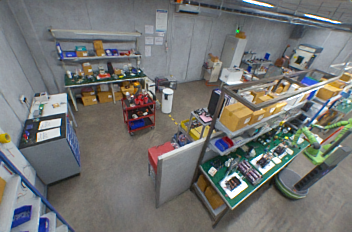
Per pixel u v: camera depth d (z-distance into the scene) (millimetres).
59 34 3737
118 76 4536
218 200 2346
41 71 3952
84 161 3109
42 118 2525
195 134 2362
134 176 2998
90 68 4303
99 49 4143
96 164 3092
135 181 2920
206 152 2283
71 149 2472
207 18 5701
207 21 5774
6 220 934
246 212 2742
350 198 3263
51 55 3879
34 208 1298
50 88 4271
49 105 2908
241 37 6369
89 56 4124
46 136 2243
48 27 3565
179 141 2894
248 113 1690
